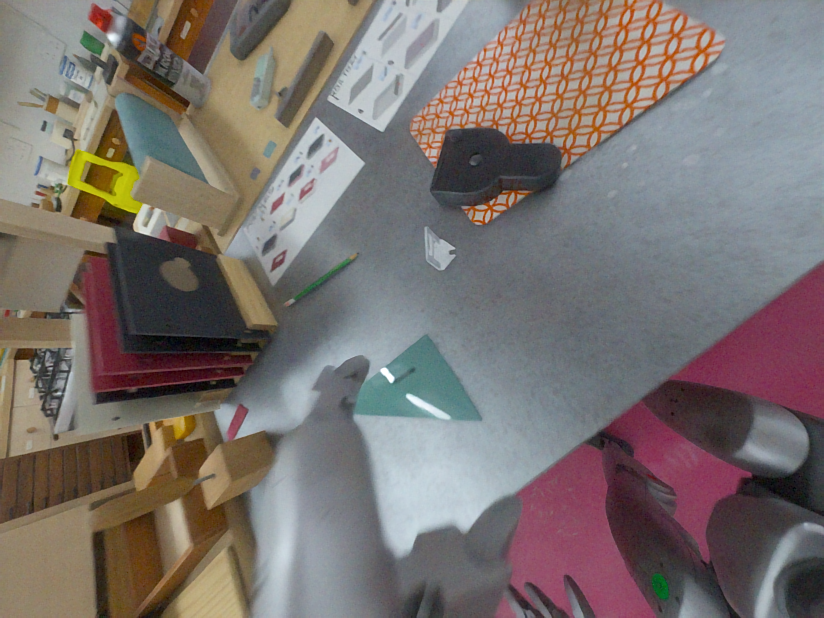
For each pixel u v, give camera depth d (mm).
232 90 748
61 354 1222
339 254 405
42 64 1556
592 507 885
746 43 212
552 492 944
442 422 290
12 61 1494
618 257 233
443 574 96
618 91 247
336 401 137
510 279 276
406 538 292
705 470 773
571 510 911
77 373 377
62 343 557
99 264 398
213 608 382
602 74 256
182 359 372
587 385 232
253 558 402
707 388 369
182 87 788
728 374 777
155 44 713
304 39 597
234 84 747
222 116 757
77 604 418
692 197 215
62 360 1235
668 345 210
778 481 286
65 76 1557
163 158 561
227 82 773
